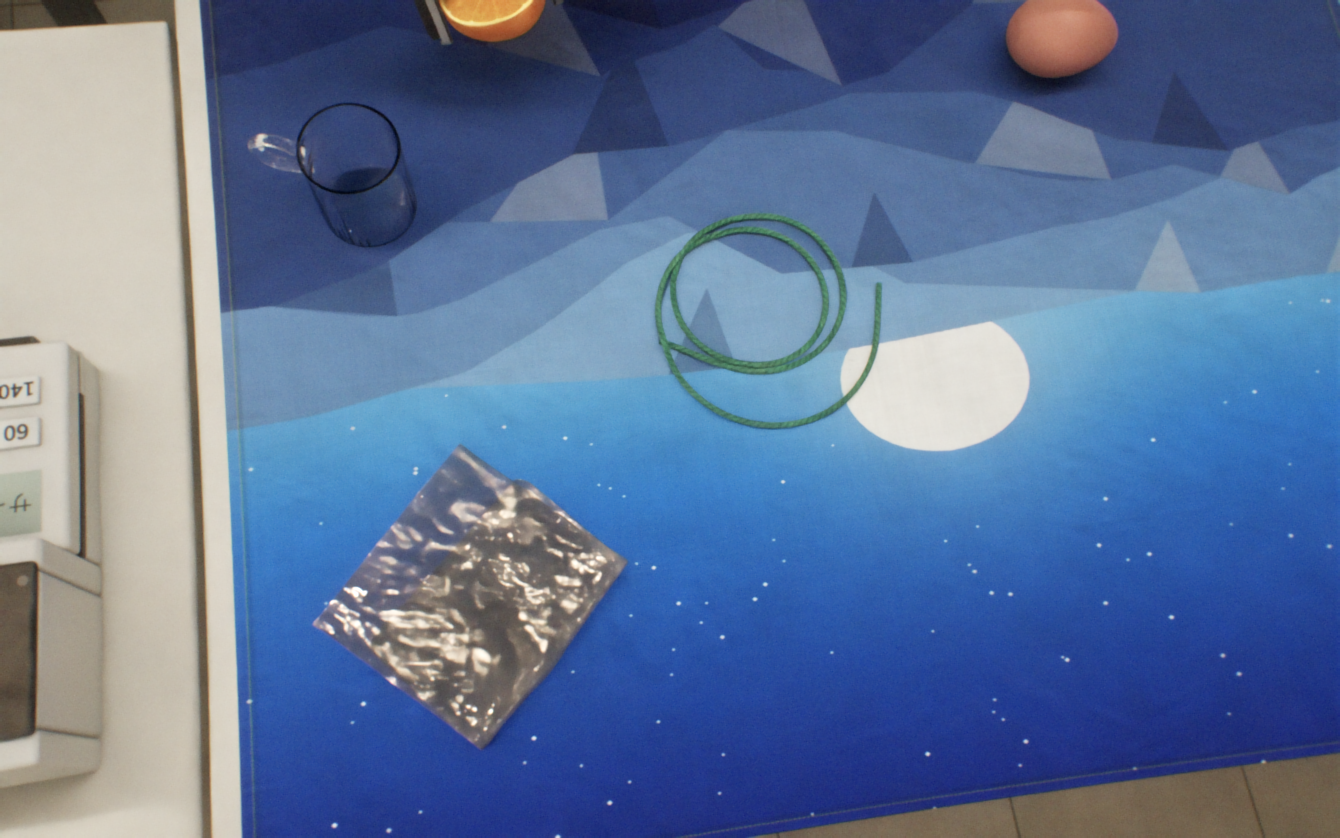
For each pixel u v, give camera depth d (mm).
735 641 806
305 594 800
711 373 861
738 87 931
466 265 876
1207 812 1623
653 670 797
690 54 937
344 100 909
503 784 772
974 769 790
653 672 797
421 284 869
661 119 919
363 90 913
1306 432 871
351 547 811
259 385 841
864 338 875
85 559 825
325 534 813
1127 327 888
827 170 914
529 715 785
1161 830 1613
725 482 838
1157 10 969
